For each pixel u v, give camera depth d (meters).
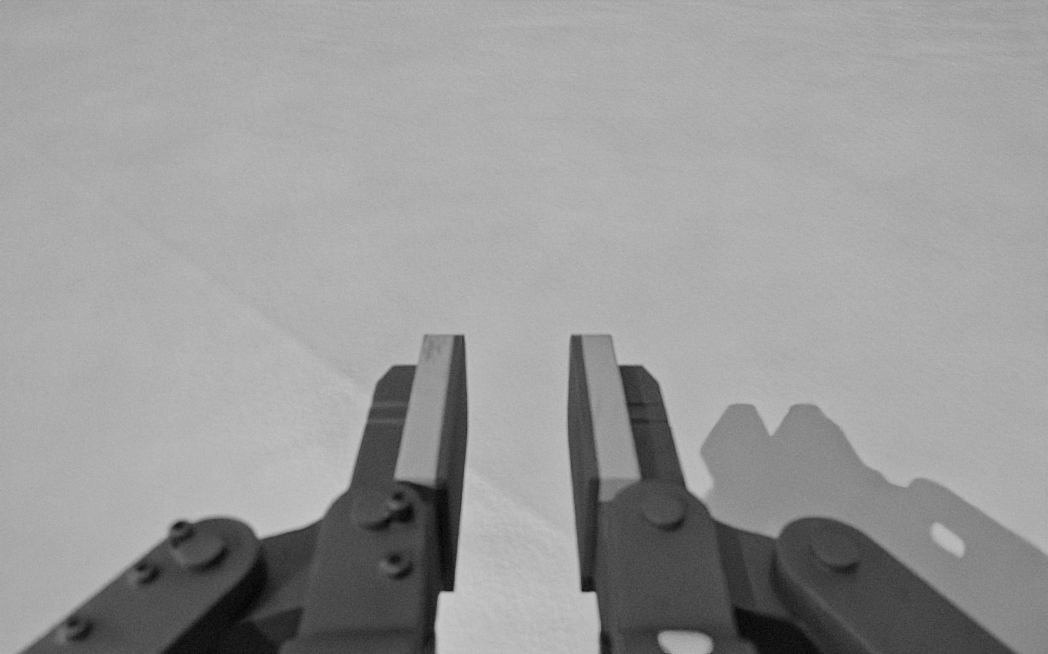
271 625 0.082
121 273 0.347
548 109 0.427
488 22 0.503
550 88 0.442
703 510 0.088
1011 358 0.292
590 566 0.103
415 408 0.106
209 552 0.081
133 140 0.424
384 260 0.346
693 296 0.322
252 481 0.269
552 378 0.295
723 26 0.486
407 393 0.116
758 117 0.413
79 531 0.258
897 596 0.077
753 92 0.430
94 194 0.390
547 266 0.338
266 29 0.511
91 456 0.279
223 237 0.362
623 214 0.361
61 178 0.401
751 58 0.457
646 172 0.383
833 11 0.494
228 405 0.292
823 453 0.266
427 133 0.415
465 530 0.252
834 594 0.078
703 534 0.085
